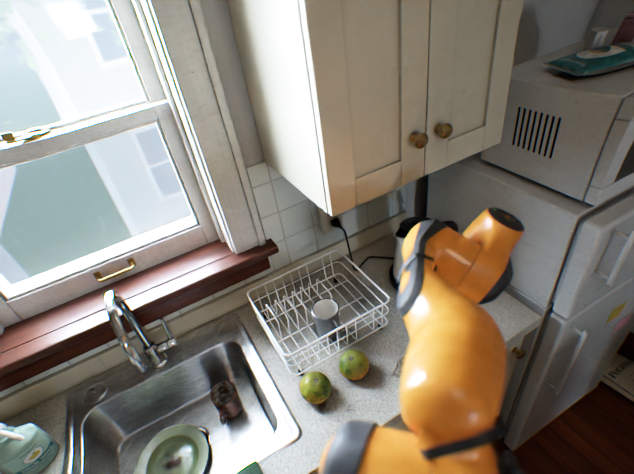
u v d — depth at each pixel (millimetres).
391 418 935
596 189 909
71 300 1127
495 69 852
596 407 1752
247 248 1199
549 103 925
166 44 828
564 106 897
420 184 1477
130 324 1043
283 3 638
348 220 1372
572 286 1022
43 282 1082
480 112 907
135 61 962
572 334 1180
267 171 1114
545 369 1240
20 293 1059
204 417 1184
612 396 1784
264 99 898
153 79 1001
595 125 856
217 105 944
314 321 1101
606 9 1451
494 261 634
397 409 950
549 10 1363
